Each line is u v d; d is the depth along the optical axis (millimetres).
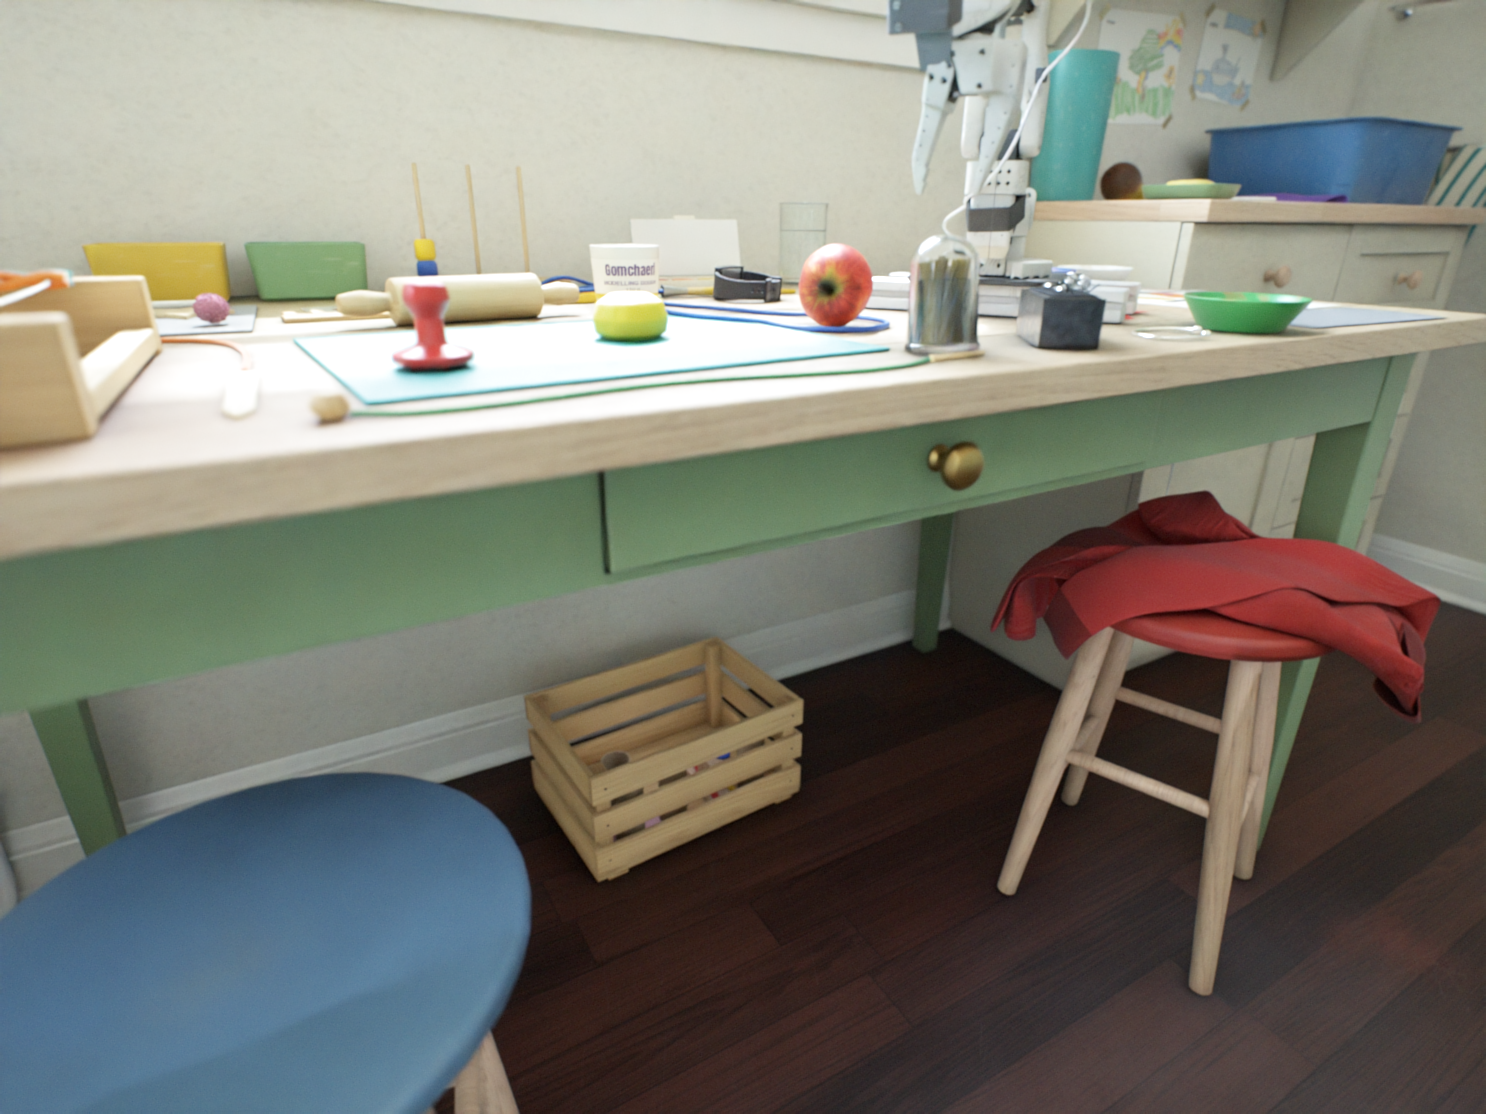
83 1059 394
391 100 980
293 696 1154
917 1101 829
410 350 488
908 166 1376
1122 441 680
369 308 685
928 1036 895
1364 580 889
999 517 1612
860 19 1232
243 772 1150
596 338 629
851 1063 866
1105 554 918
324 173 970
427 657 1236
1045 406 617
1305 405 822
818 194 1309
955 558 1743
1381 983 962
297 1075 388
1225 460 1450
